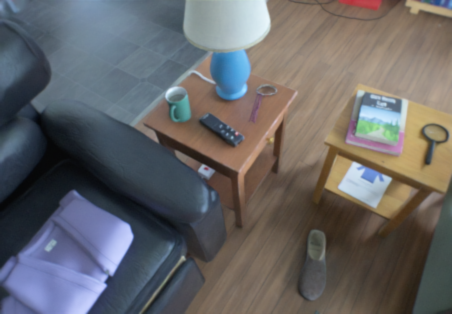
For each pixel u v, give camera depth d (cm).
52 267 90.7
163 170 95.7
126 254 95.3
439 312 93.3
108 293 90.4
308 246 134.4
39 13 268.2
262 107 114.2
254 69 209.0
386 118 109.4
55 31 250.9
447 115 113.8
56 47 238.5
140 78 211.8
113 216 97.0
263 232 145.0
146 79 210.8
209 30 86.7
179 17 250.1
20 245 99.7
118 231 92.8
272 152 151.3
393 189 135.9
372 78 196.7
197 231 101.6
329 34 224.7
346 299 126.8
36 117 120.5
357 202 133.7
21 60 96.8
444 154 104.7
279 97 116.5
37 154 112.7
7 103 97.5
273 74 205.0
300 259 137.0
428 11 232.1
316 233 141.4
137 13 257.6
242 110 114.1
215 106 116.1
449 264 97.4
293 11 244.0
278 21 237.9
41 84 105.4
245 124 110.2
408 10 234.5
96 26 250.9
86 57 228.9
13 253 98.1
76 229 96.9
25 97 101.8
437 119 113.1
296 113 184.6
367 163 111.0
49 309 83.1
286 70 206.3
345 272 132.7
